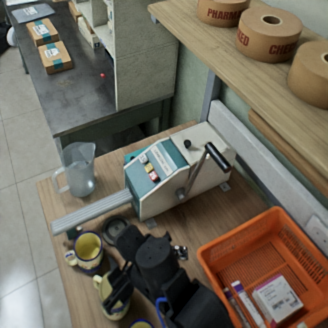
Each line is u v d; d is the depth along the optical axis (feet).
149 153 3.547
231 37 2.636
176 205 3.710
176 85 5.370
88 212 3.360
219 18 2.702
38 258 5.880
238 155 4.092
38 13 7.287
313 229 3.142
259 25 2.344
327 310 2.752
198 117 4.987
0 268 5.768
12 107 8.816
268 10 2.513
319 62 2.006
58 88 5.438
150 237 2.162
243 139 3.819
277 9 2.524
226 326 1.545
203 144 3.546
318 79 1.927
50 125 4.810
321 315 2.727
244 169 4.056
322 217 3.045
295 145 1.835
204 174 3.583
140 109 5.338
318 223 3.062
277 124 1.924
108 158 4.201
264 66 2.342
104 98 5.244
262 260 3.255
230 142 4.085
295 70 2.079
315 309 2.870
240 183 3.923
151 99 5.214
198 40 2.605
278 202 3.627
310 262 3.116
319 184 2.210
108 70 5.803
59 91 5.380
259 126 2.615
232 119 3.979
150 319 2.907
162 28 4.458
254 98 2.088
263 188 3.808
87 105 5.124
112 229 3.449
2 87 9.445
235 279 3.138
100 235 3.455
